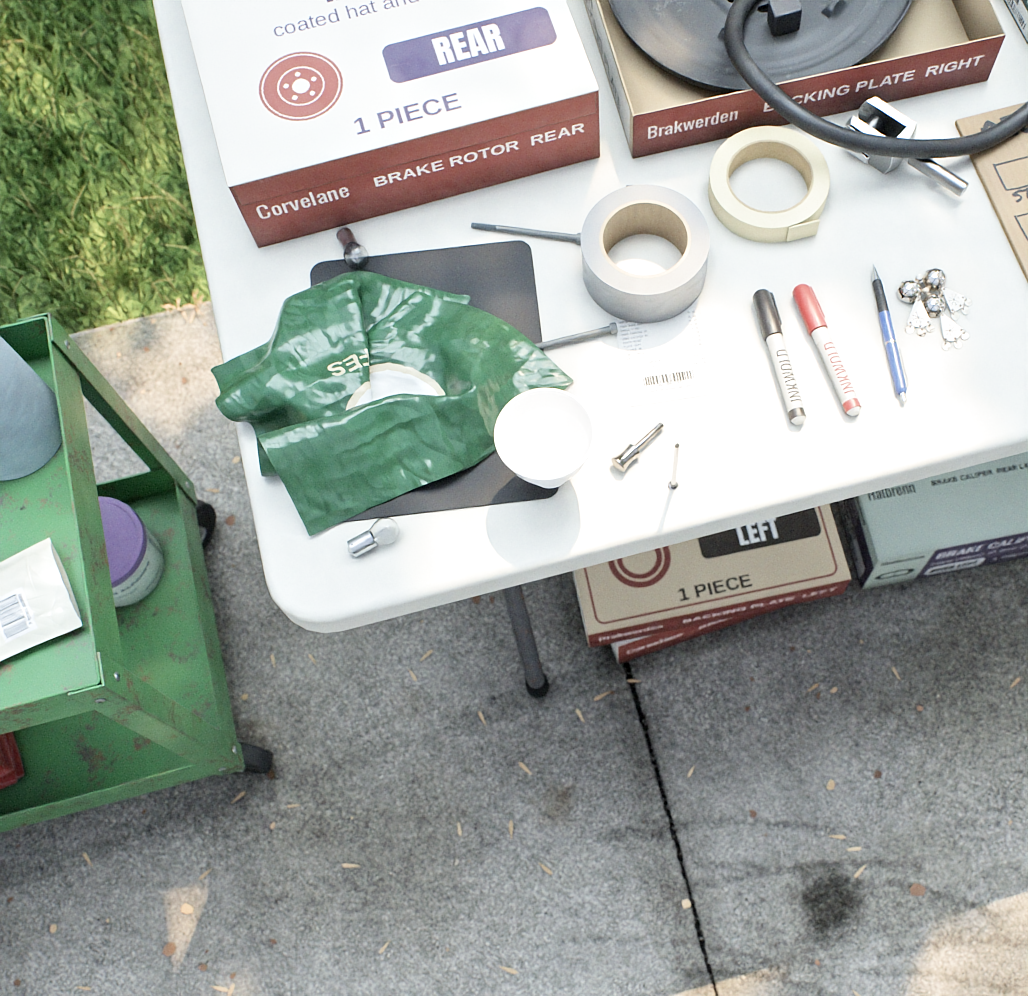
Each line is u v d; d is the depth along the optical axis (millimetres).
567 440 1070
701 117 1162
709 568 1670
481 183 1177
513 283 1149
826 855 1708
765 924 1680
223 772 1600
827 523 1689
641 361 1125
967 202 1177
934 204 1177
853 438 1100
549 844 1715
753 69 1132
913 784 1739
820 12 1217
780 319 1131
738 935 1675
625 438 1101
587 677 1790
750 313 1140
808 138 1201
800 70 1203
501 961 1666
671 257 1160
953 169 1189
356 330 1097
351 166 1096
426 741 1762
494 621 1818
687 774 1745
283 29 1125
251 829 1724
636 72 1225
